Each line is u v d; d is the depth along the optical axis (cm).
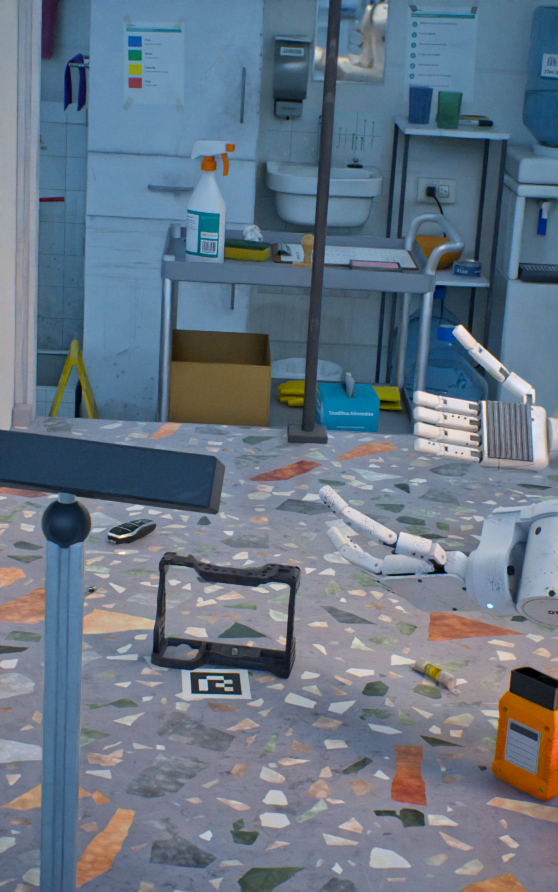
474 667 174.8
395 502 225.3
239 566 198.9
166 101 460.2
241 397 358.3
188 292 475.7
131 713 159.8
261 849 137.3
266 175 491.8
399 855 137.7
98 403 484.4
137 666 170.1
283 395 383.3
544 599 145.2
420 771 152.0
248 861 135.4
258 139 509.2
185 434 250.3
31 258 245.1
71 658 92.3
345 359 529.4
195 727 157.8
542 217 485.8
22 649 172.5
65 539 90.0
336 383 370.1
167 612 184.1
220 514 216.4
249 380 357.2
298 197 483.9
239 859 135.6
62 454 89.0
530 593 145.7
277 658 173.8
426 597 157.5
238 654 172.0
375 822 142.7
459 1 499.0
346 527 214.4
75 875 97.6
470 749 156.7
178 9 453.5
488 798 147.9
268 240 385.1
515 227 481.9
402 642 179.9
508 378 202.2
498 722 162.6
